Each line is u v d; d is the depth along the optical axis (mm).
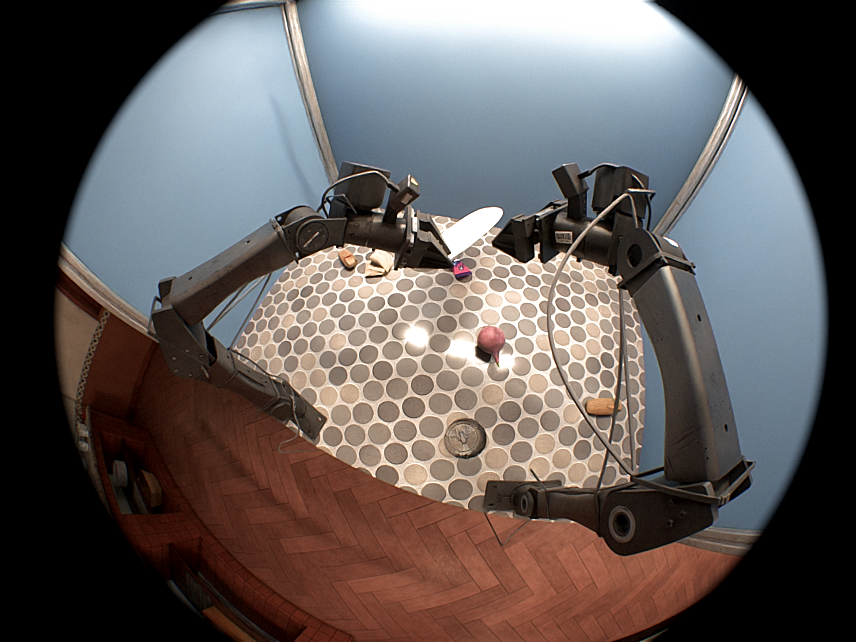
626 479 362
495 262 725
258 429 1099
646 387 478
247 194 458
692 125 171
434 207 831
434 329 604
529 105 384
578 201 218
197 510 626
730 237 204
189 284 144
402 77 385
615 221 181
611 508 112
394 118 522
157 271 251
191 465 830
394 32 244
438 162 645
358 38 256
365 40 265
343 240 309
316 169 686
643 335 561
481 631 400
